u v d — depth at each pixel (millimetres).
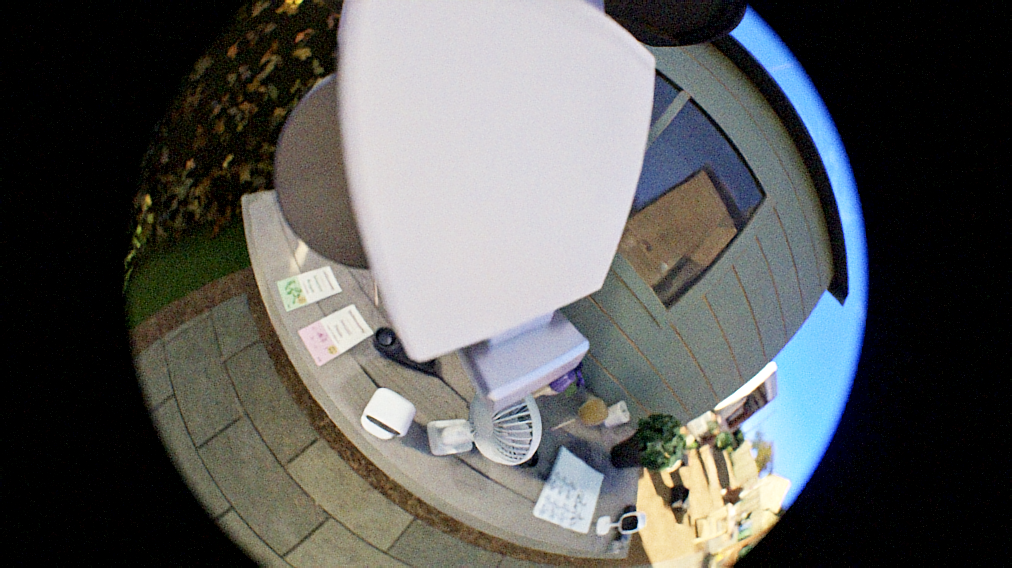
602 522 236
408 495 625
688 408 462
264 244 277
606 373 567
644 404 538
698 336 408
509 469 299
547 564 452
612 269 469
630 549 533
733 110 176
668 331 449
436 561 353
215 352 374
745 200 584
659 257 1374
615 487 346
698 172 966
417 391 328
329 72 644
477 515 203
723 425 3228
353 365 288
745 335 323
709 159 694
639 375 521
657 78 491
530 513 234
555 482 296
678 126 726
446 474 243
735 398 3041
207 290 450
